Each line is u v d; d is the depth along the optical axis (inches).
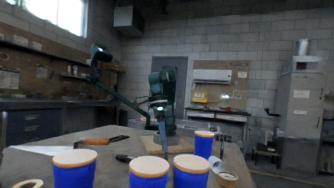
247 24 130.55
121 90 170.89
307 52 104.34
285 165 109.67
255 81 129.07
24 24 86.34
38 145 28.63
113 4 152.42
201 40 142.84
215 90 137.05
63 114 84.80
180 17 148.90
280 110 112.08
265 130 127.07
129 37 167.02
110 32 151.81
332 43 112.97
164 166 12.66
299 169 99.60
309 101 97.08
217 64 136.31
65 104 84.23
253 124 129.84
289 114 100.50
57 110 81.51
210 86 138.38
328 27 113.59
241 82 130.33
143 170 11.70
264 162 113.47
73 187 12.16
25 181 16.34
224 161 28.04
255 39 128.78
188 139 41.21
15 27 82.04
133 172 11.76
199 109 123.75
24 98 83.63
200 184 12.81
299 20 119.09
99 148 29.56
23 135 68.05
